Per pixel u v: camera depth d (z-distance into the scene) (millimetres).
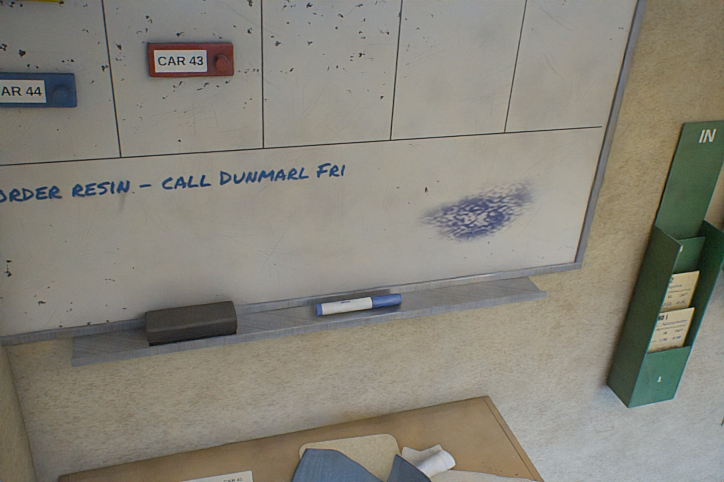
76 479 1098
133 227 924
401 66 931
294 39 869
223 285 1011
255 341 1095
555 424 1436
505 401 1352
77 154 855
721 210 1279
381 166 996
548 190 1112
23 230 881
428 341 1211
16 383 1000
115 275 950
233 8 829
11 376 982
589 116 1067
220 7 824
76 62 804
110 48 808
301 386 1171
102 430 1087
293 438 1200
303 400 1187
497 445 1216
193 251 969
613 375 1393
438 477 1141
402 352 1205
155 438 1128
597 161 1114
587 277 1256
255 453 1166
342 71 909
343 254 1050
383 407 1256
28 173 848
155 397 1088
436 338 1213
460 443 1214
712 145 1187
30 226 881
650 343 1305
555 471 1517
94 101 831
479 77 976
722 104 1156
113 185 888
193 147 897
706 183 1227
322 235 1022
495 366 1295
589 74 1030
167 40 823
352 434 1216
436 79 957
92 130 847
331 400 1208
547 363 1336
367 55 909
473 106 995
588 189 1137
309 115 925
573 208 1147
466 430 1242
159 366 1062
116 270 947
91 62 809
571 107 1048
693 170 1202
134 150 875
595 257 1238
